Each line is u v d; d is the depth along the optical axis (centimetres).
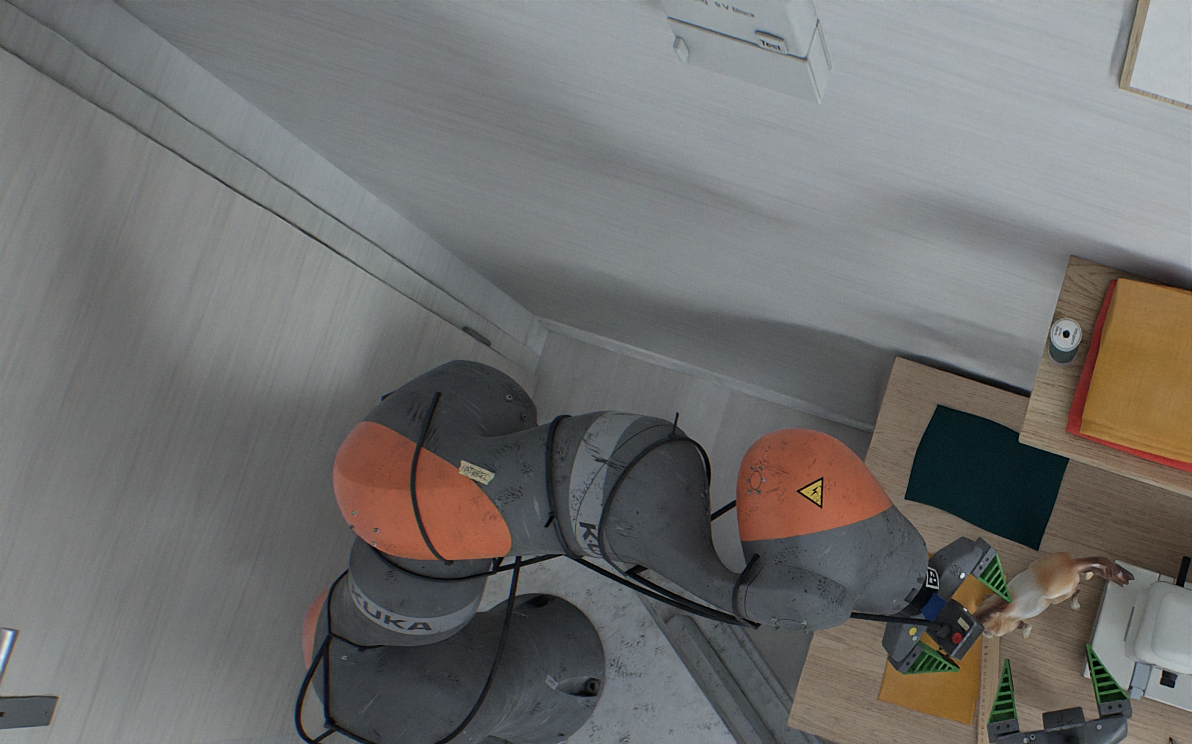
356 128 138.7
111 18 120.9
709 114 99.0
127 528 138.7
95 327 126.3
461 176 144.9
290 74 125.9
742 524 86.1
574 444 87.2
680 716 158.3
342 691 114.9
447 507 86.2
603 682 158.3
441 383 92.7
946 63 77.0
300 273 156.3
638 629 159.6
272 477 162.2
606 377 235.8
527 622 146.3
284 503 166.4
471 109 118.0
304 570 175.5
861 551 85.8
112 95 122.1
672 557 86.0
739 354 202.7
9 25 109.2
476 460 86.6
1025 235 103.2
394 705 115.4
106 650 140.8
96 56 120.4
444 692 118.1
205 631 157.4
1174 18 62.6
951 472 157.5
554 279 189.9
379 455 86.5
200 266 138.6
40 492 125.2
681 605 101.2
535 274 190.9
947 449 157.9
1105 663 147.4
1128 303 97.6
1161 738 153.8
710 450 234.2
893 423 158.3
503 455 86.9
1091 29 67.6
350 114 133.7
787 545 83.2
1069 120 79.4
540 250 172.0
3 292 114.5
